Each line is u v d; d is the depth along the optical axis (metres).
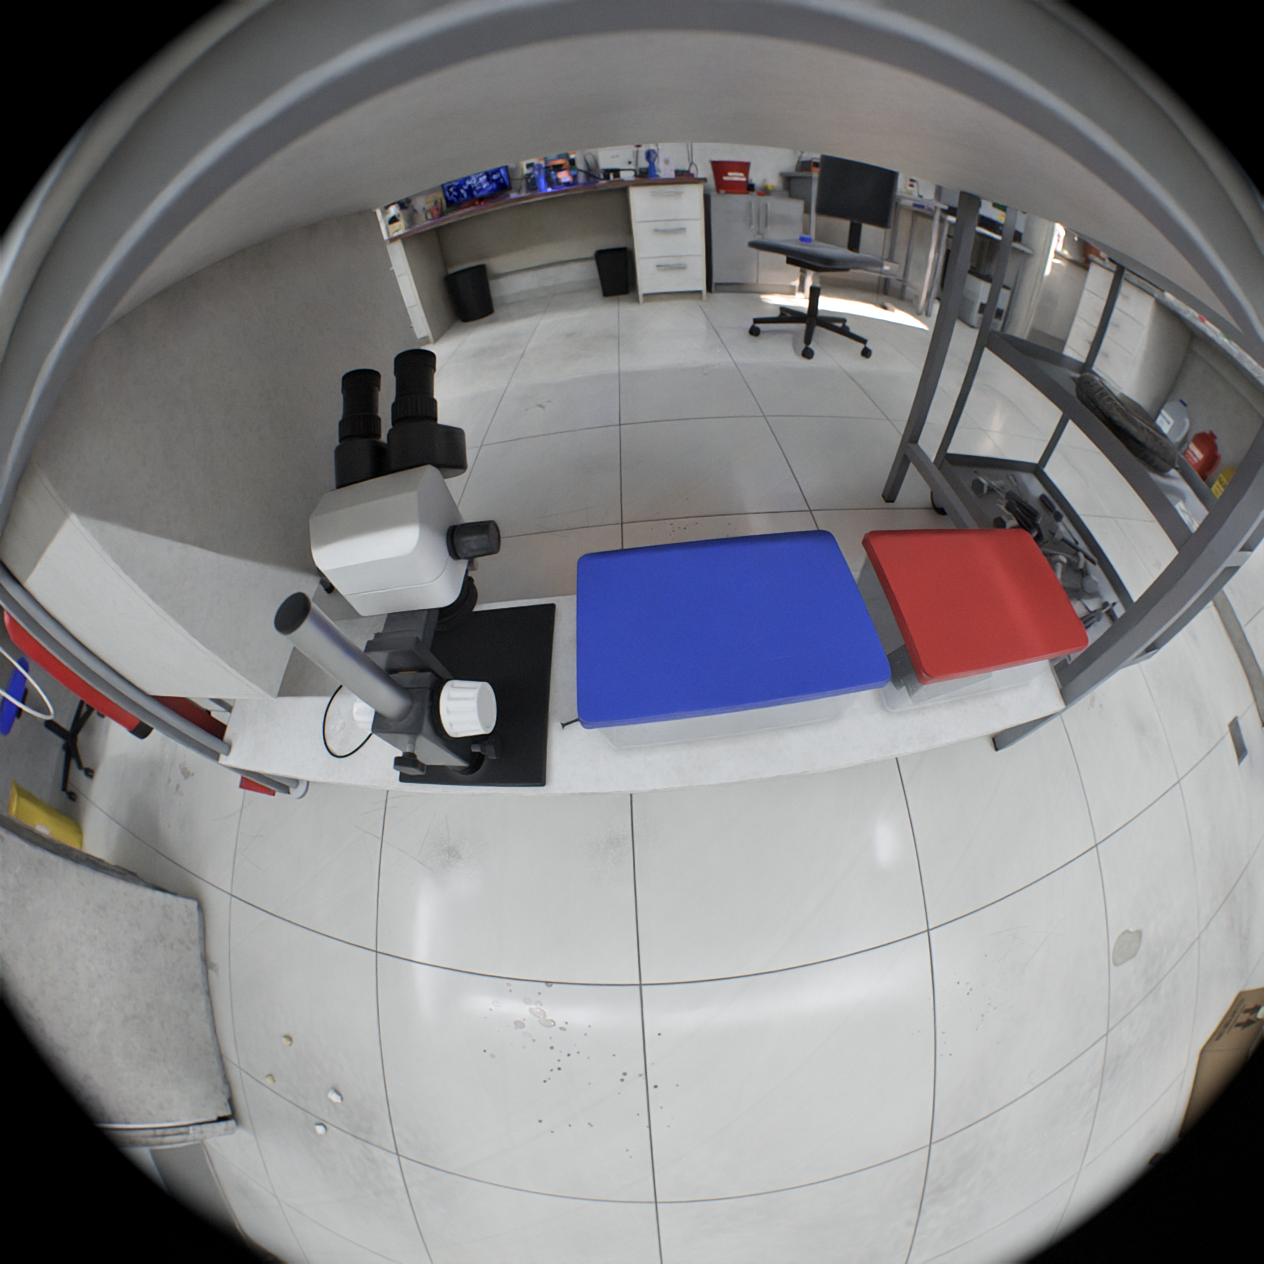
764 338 1.640
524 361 1.660
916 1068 0.318
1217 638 0.578
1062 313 1.703
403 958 0.490
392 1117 0.291
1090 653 0.452
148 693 0.335
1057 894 0.422
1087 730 0.577
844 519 0.948
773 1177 0.235
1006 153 0.101
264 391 0.294
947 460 0.856
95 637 0.214
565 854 0.597
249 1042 0.306
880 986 0.424
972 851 0.515
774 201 1.598
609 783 0.462
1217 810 0.321
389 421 0.555
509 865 0.588
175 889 0.476
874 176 0.937
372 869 0.576
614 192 1.814
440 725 0.361
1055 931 0.382
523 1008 0.453
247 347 0.253
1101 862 0.419
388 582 0.336
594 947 0.511
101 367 0.092
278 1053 0.314
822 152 0.364
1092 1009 0.245
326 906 0.527
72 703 0.725
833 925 0.496
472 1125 0.310
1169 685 0.565
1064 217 0.181
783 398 1.293
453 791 0.463
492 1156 0.271
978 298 1.831
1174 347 0.622
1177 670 0.578
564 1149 0.295
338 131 0.079
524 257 2.139
